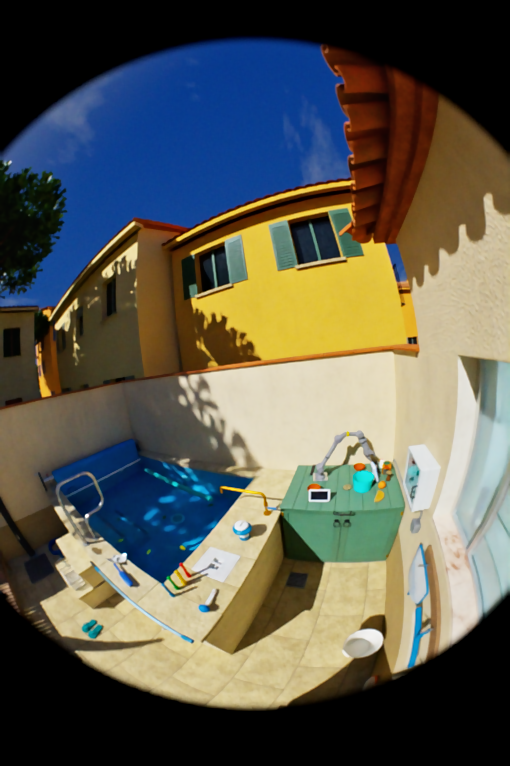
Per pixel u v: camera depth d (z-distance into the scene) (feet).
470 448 1.881
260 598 3.538
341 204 10.602
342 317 12.044
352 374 6.326
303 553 5.128
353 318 11.781
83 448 8.102
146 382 10.150
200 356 16.498
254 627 2.668
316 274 12.250
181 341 17.106
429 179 1.113
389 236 3.153
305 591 3.870
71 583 2.104
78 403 8.302
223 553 3.787
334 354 6.398
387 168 1.485
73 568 2.793
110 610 2.233
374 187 2.368
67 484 6.097
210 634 1.595
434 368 2.805
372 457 6.306
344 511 4.364
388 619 1.619
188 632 1.438
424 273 2.484
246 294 14.302
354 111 0.726
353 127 0.988
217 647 1.481
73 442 7.624
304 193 11.062
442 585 0.859
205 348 16.211
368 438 6.316
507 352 0.892
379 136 1.106
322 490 4.995
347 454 6.665
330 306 12.236
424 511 2.601
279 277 13.221
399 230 2.836
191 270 15.753
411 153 0.937
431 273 2.237
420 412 3.598
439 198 1.169
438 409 2.678
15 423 4.735
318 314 12.608
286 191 11.123
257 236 13.336
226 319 15.168
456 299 1.728
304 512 4.918
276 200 11.895
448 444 2.199
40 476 4.908
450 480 2.056
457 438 2.014
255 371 7.638
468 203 0.732
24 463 4.702
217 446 8.808
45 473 5.649
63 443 7.065
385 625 1.513
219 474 8.300
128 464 9.644
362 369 6.176
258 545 3.999
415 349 3.537
